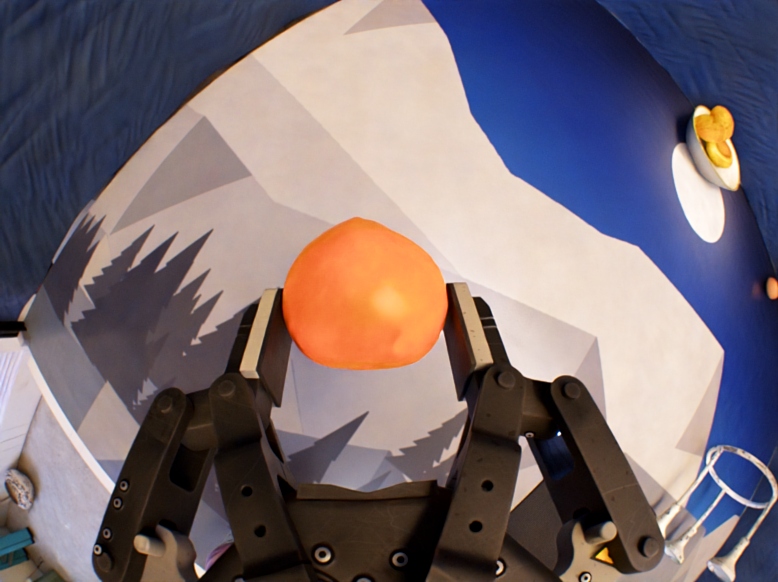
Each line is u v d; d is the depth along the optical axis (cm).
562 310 37.5
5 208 18.6
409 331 9.0
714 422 40.1
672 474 38.3
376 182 36.2
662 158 42.0
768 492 37.0
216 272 33.7
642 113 42.3
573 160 39.3
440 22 39.1
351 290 8.5
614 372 37.8
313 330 8.8
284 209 34.9
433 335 10.0
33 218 23.9
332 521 5.4
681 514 38.2
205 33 28.1
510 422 7.1
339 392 34.1
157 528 5.1
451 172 37.2
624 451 37.3
